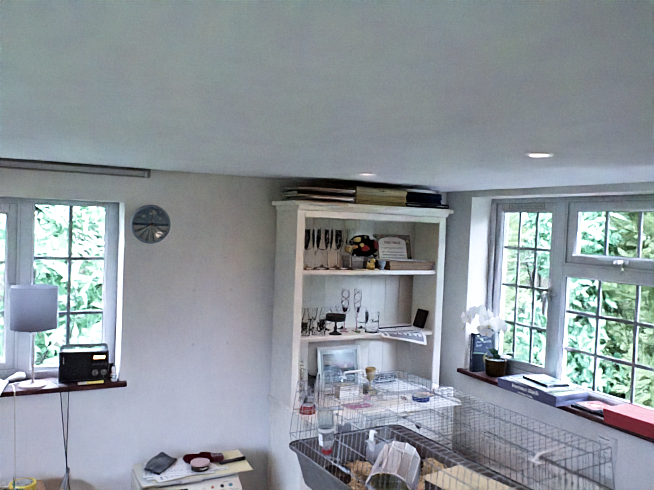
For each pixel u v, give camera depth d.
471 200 3.556
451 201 3.721
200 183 3.052
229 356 3.167
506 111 1.193
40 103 1.307
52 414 2.788
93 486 2.887
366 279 3.493
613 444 2.679
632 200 2.800
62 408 2.807
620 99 1.050
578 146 1.624
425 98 1.104
